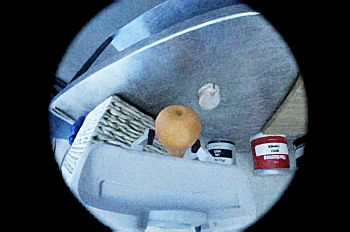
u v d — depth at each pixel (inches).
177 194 4.10
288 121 8.68
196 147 6.83
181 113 5.92
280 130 10.20
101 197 3.21
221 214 3.81
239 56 5.51
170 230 18.41
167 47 5.73
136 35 29.41
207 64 6.26
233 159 14.33
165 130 5.48
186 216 3.08
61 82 61.96
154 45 5.72
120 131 9.38
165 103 10.21
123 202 3.34
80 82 9.20
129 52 6.71
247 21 4.05
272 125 9.65
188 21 5.49
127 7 28.78
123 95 10.07
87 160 3.76
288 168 9.55
